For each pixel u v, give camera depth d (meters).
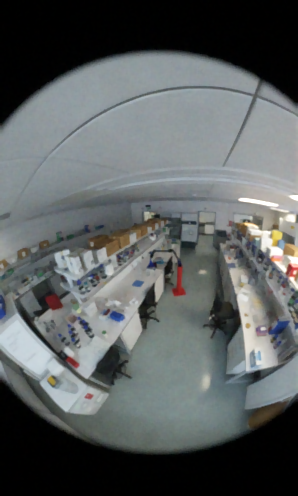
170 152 0.417
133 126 0.214
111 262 2.094
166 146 0.359
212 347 1.830
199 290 3.575
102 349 1.151
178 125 0.216
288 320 0.877
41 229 2.879
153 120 0.193
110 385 1.146
